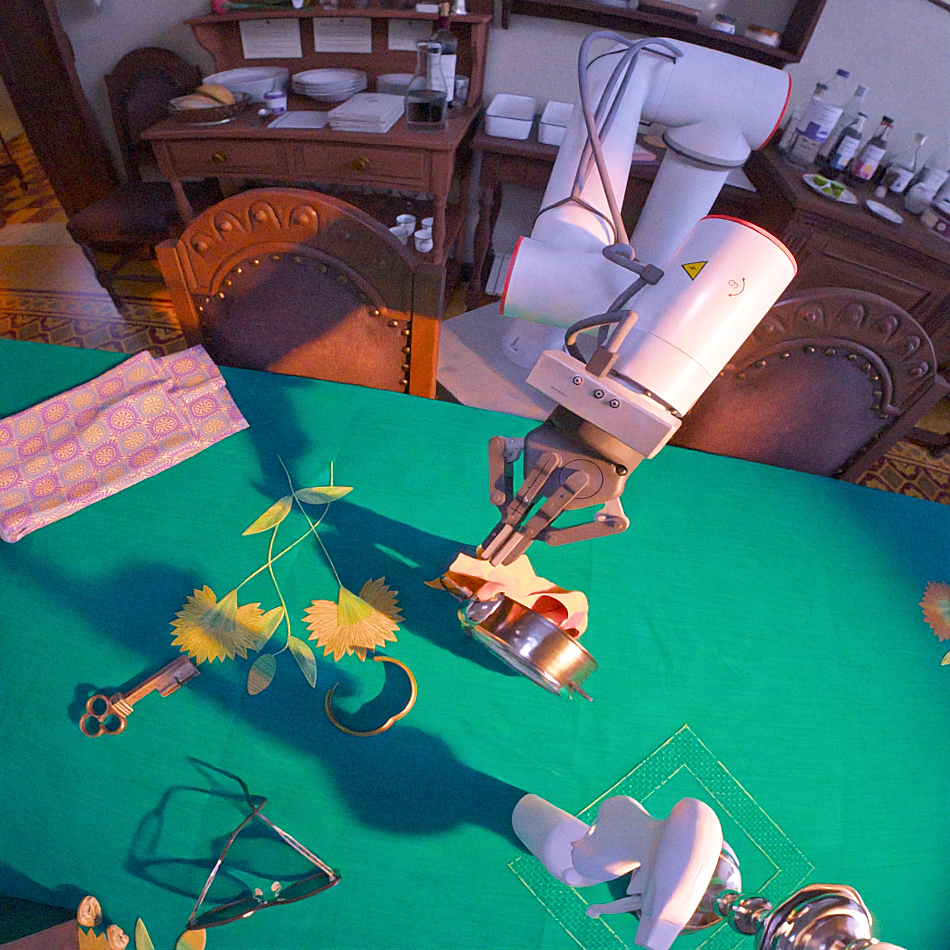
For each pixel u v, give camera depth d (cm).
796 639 50.0
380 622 48.4
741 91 43.1
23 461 53.6
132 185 152.3
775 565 55.1
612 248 36.1
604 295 38.1
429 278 56.4
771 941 20.0
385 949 31.8
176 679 43.0
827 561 55.9
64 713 39.8
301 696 43.7
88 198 171.1
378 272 56.8
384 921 33.3
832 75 99.8
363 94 112.9
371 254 55.0
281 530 53.0
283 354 68.4
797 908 20.9
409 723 43.2
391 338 64.4
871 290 114.7
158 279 162.8
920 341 51.5
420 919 33.6
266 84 115.8
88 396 60.4
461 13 100.1
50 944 23.9
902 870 35.1
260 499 54.9
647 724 44.4
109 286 168.1
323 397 63.5
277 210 51.5
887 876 35.0
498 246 182.8
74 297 182.5
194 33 104.7
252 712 42.4
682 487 60.4
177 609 47.1
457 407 64.0
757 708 45.6
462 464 59.7
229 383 63.9
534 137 117.8
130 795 36.7
